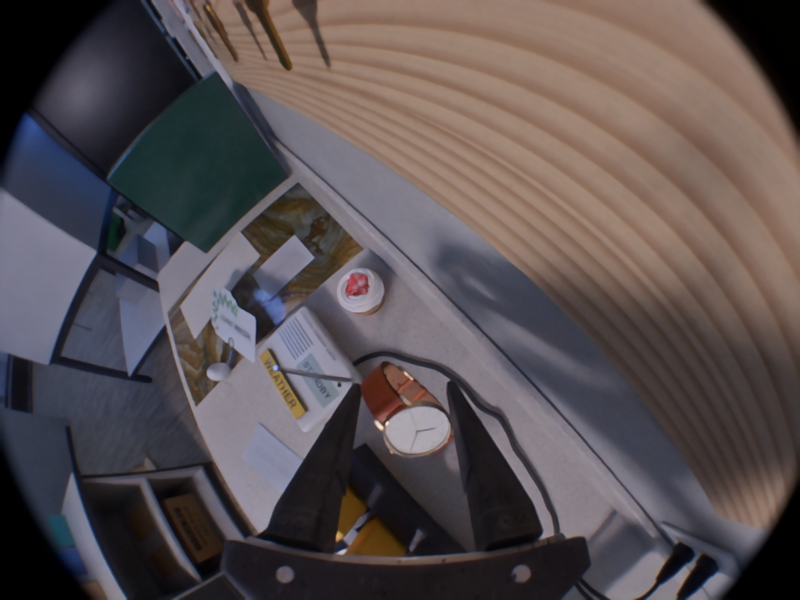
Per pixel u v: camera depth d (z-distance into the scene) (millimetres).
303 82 117
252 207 503
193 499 1001
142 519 612
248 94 349
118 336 1705
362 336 377
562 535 63
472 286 215
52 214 424
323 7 53
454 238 178
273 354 348
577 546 51
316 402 318
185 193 363
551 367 187
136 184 273
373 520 252
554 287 87
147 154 257
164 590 479
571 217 59
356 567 53
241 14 84
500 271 157
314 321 356
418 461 312
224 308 390
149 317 1355
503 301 184
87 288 735
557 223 65
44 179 362
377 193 238
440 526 270
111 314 1842
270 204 500
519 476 285
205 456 1223
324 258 428
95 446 1365
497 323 226
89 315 1999
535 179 60
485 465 93
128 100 567
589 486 260
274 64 122
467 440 110
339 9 51
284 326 359
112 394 1509
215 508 1000
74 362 802
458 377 340
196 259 495
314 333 348
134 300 1385
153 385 1447
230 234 495
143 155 252
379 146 117
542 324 156
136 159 246
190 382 396
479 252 163
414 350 360
